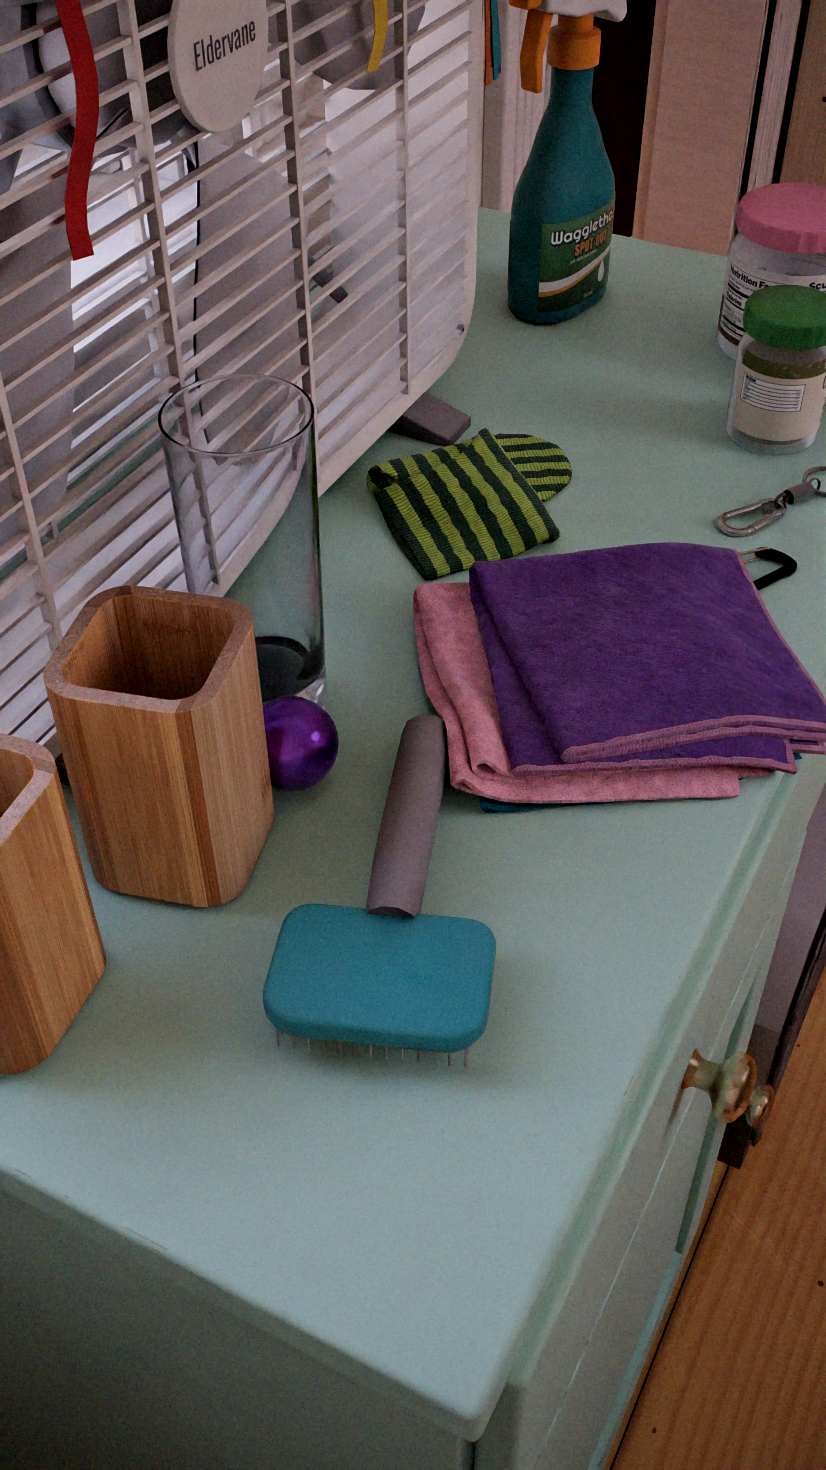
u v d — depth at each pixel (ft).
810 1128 4.309
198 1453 2.198
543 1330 1.555
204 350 2.118
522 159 4.290
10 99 1.587
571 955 1.868
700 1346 3.824
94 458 2.481
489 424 2.860
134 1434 2.317
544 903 1.934
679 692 2.141
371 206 2.888
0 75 1.879
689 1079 2.034
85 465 2.465
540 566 2.358
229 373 2.180
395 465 2.642
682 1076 2.010
